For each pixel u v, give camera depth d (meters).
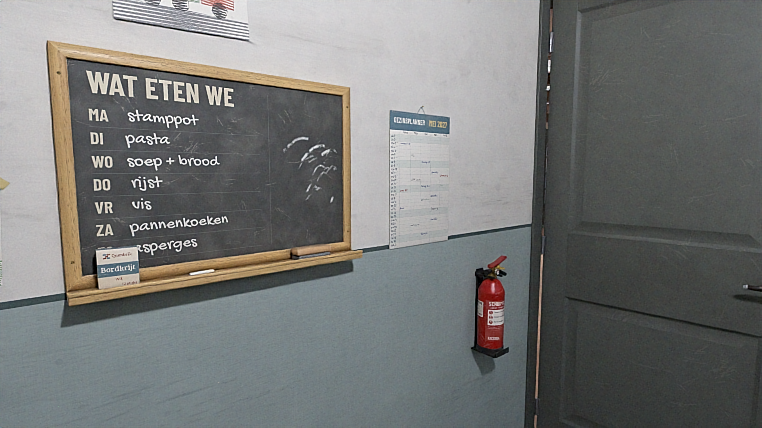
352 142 1.304
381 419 1.475
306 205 1.204
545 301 2.098
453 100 1.588
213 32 1.012
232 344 1.106
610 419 1.926
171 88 0.956
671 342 1.737
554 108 2.000
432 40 1.493
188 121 0.984
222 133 1.037
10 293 0.813
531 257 2.022
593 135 1.891
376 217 1.389
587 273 1.948
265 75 1.089
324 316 1.287
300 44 1.165
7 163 0.796
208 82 1.006
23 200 0.815
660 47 1.692
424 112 1.495
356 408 1.397
